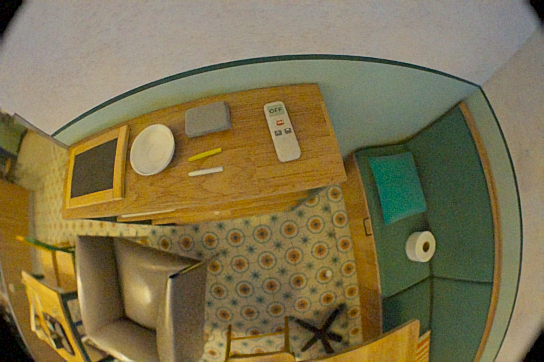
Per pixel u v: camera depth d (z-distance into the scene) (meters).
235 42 0.309
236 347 1.060
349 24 0.285
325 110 0.445
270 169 0.401
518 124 0.269
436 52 0.325
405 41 0.312
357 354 0.474
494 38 0.171
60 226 1.193
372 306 0.928
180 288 0.614
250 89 0.461
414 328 0.491
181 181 0.389
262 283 1.222
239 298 1.184
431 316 0.714
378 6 0.231
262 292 1.203
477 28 0.180
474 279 0.472
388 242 0.861
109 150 0.392
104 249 0.725
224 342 1.068
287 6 0.244
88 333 0.413
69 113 0.292
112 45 0.207
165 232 1.289
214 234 1.305
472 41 0.234
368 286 0.998
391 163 0.884
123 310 0.698
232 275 1.230
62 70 0.173
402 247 0.852
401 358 0.445
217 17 0.243
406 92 0.532
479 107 0.474
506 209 0.373
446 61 0.350
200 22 0.243
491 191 0.438
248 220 1.341
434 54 0.335
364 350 0.478
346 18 0.271
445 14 0.194
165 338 0.493
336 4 0.239
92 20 0.132
